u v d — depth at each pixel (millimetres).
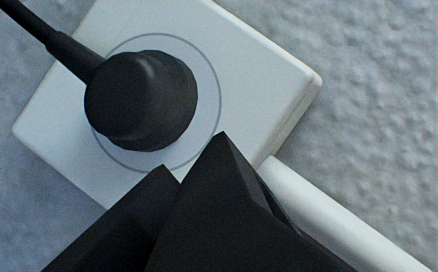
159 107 316
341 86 368
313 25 371
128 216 105
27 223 394
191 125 345
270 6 375
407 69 363
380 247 343
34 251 393
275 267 60
